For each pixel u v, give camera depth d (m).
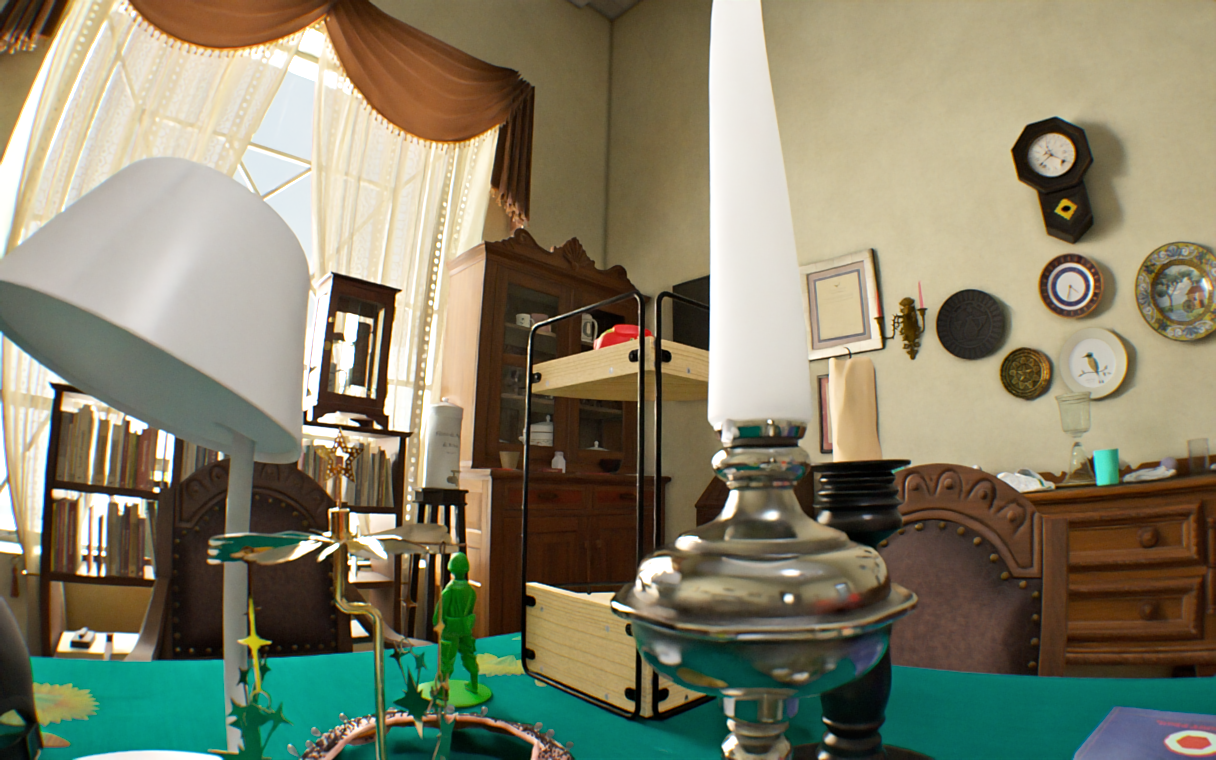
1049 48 1.854
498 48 3.256
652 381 0.596
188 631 0.881
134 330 0.174
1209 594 0.959
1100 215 1.688
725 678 0.128
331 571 1.149
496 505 2.218
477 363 2.454
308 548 0.172
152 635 0.732
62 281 0.162
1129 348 1.572
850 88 2.553
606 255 3.652
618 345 0.577
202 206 0.224
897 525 0.327
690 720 0.472
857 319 2.376
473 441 2.380
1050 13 1.848
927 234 2.200
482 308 2.512
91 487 1.241
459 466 2.175
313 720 0.403
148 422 0.309
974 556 0.687
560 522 2.433
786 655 0.124
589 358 0.608
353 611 0.190
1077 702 0.382
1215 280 1.341
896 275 2.279
